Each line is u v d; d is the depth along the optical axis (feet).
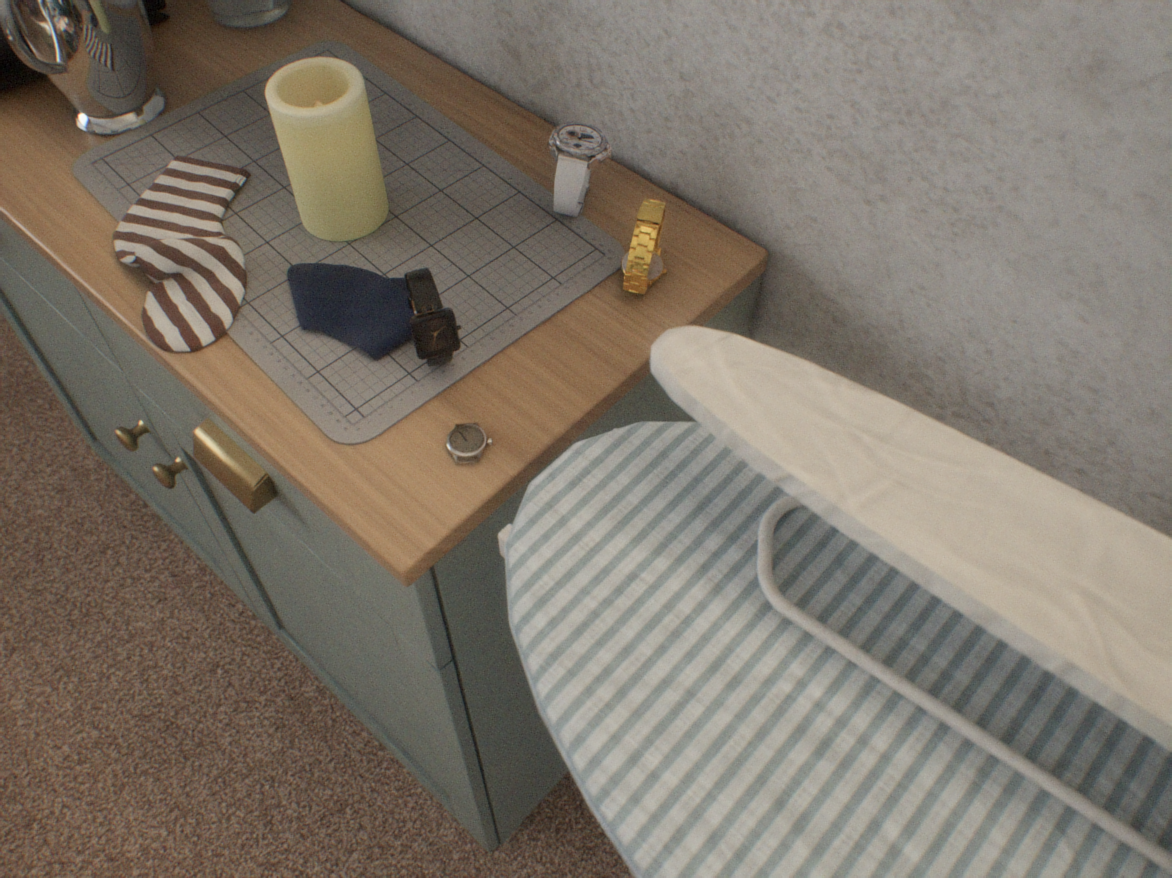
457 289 2.731
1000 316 2.479
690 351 1.889
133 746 4.726
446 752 3.409
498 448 2.426
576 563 2.019
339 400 2.502
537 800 4.233
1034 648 1.554
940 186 2.373
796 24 2.381
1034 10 1.978
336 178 2.669
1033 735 1.812
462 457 2.390
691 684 1.868
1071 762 1.783
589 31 2.880
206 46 3.425
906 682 1.841
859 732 1.814
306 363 2.574
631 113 2.964
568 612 1.955
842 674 1.880
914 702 1.835
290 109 2.520
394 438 2.443
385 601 2.665
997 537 1.650
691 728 1.818
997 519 1.671
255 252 2.816
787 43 2.431
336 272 2.751
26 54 2.743
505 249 2.825
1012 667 1.889
